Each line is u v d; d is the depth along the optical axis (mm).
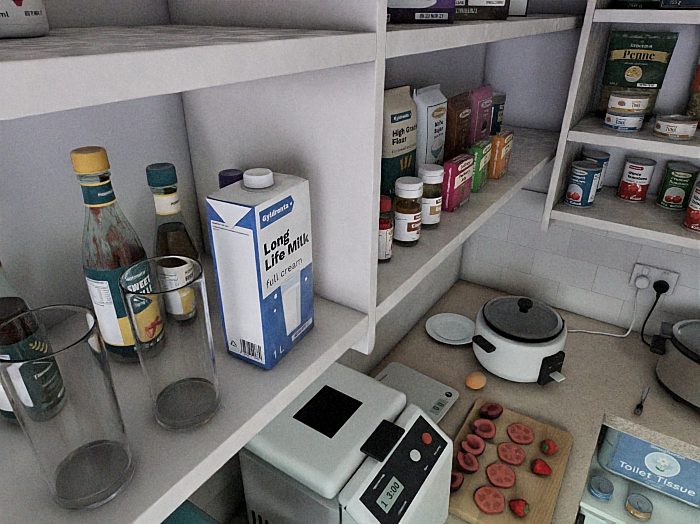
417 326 1608
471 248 1808
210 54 309
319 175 565
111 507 374
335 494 756
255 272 461
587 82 1238
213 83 317
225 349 545
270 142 588
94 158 435
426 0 646
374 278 594
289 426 841
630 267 1520
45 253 555
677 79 1280
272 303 489
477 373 1338
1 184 499
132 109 596
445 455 871
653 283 1493
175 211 532
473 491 1040
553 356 1300
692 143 1090
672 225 1208
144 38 363
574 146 1332
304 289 541
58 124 529
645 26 1275
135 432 440
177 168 674
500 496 1022
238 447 450
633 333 1580
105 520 365
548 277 1684
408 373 1377
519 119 1542
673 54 1265
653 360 1461
